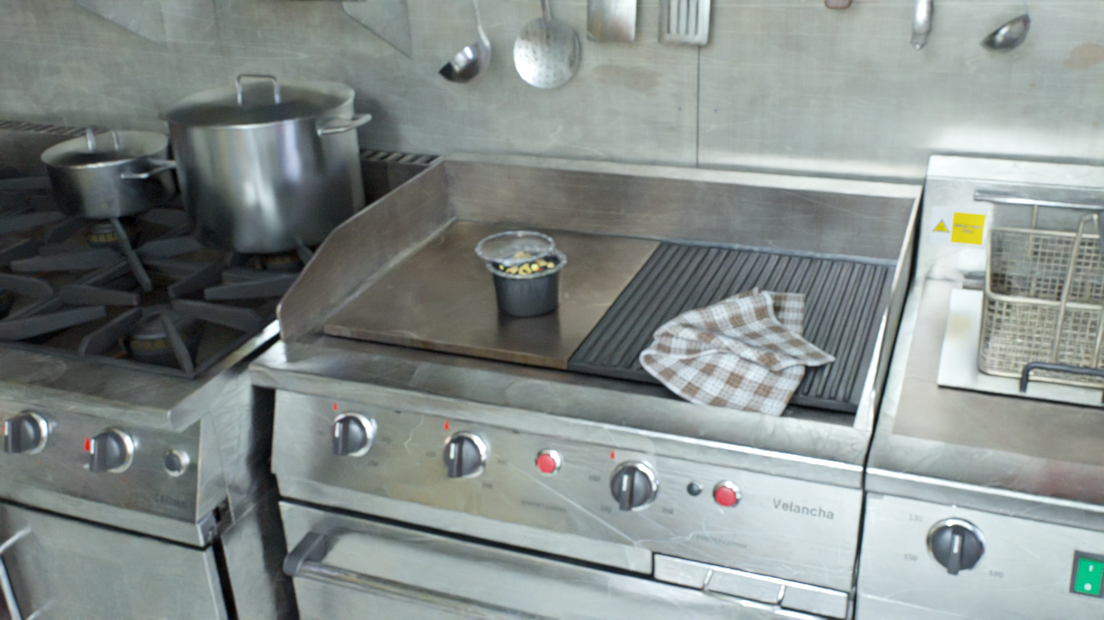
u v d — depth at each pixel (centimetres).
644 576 136.4
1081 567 114.8
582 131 185.3
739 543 129.0
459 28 185.9
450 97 192.0
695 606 134.0
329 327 156.6
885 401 129.7
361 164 195.2
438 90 192.3
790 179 171.6
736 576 130.5
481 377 138.6
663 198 177.0
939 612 122.1
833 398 132.2
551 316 156.0
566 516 136.8
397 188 175.9
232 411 146.0
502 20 182.3
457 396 134.4
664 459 131.6
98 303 164.5
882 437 121.8
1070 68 153.5
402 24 186.6
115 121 223.1
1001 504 112.5
